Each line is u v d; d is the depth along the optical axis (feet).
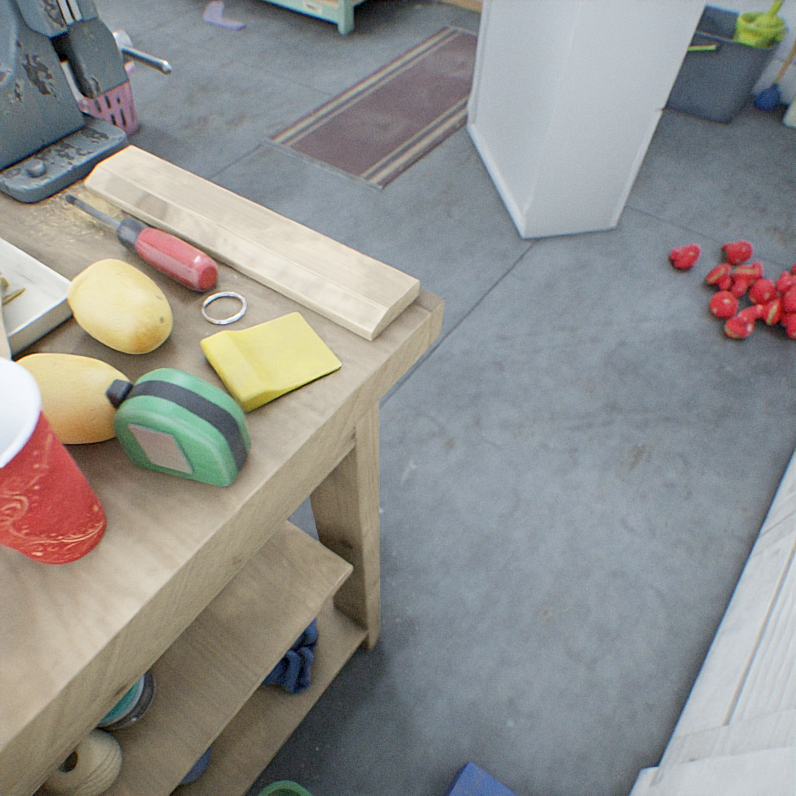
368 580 2.770
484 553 4.303
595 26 4.595
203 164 7.069
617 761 3.555
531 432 4.890
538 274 5.964
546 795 3.458
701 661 3.876
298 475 1.272
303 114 7.704
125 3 9.649
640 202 6.638
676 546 4.328
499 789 3.121
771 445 4.819
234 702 2.120
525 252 6.160
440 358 5.338
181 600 1.128
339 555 2.678
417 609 4.076
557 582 4.180
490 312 5.663
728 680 3.305
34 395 0.806
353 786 3.487
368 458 1.866
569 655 3.902
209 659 2.203
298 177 6.910
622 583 4.174
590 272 5.983
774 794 2.150
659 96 5.178
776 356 5.357
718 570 4.225
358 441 1.716
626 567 4.240
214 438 1.008
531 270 5.998
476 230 6.355
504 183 6.684
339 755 3.578
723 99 7.340
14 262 1.487
